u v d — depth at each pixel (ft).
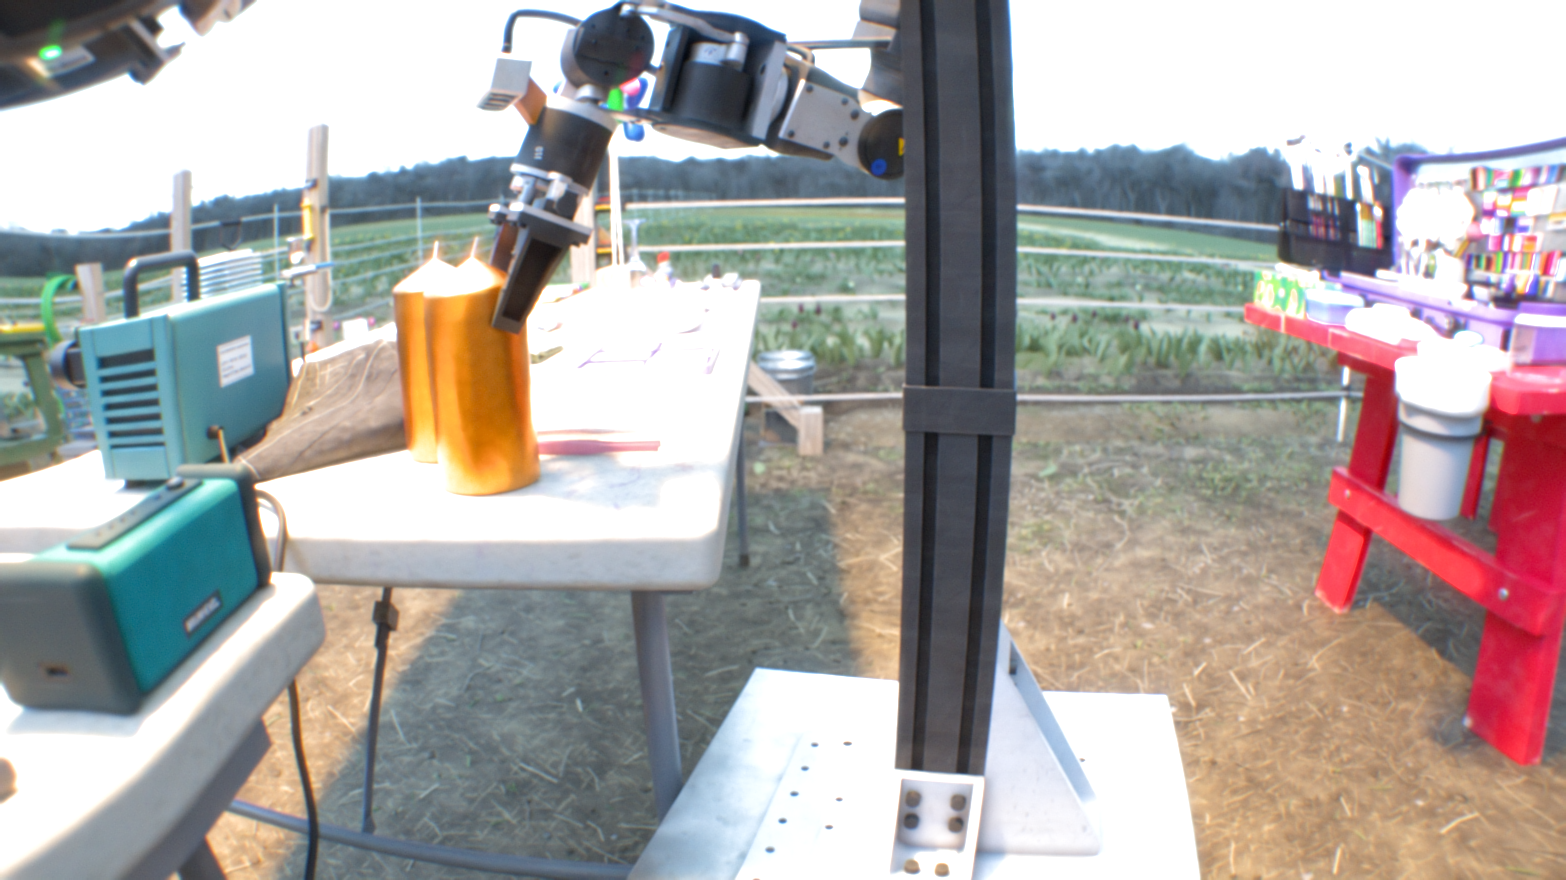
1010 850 1.788
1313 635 5.681
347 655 5.818
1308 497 8.797
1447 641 5.119
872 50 2.051
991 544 1.608
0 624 0.743
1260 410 11.973
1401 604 5.899
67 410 8.371
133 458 1.729
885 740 2.292
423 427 1.977
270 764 4.274
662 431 2.261
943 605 1.665
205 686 0.935
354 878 3.444
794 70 1.869
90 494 1.744
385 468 1.972
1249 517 8.298
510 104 1.662
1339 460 10.187
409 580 1.610
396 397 2.144
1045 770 1.710
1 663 0.758
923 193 1.466
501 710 5.253
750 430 12.346
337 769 4.384
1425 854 3.104
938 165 1.475
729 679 5.710
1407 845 3.188
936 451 1.618
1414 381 3.093
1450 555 4.275
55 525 1.567
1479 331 3.603
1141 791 2.004
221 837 3.445
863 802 2.025
